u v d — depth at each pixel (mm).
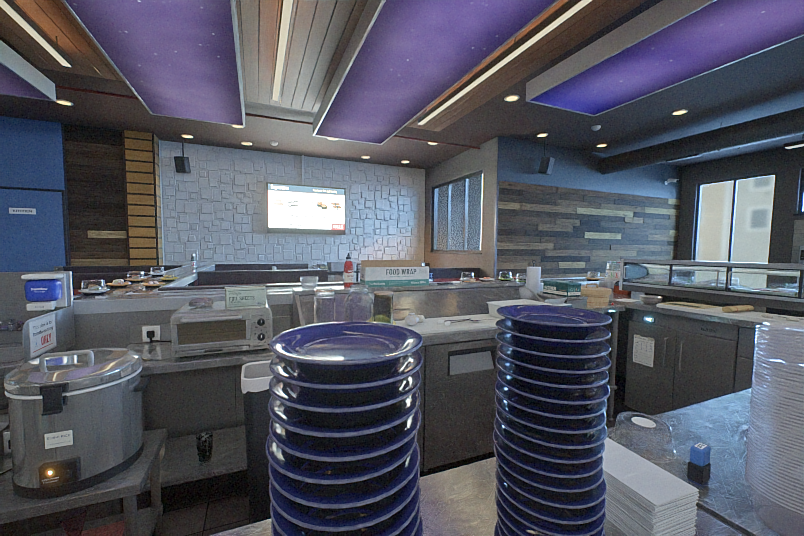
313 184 6288
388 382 287
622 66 2524
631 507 560
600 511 454
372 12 2019
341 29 2571
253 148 5765
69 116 4414
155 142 5162
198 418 2146
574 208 5690
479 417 2007
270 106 4033
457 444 1959
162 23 2091
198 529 1661
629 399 2736
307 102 3873
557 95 3010
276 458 307
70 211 4755
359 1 2277
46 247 4678
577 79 2724
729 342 2150
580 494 515
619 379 3471
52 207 4674
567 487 444
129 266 4936
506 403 535
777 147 5408
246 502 1839
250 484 1577
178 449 1937
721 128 4326
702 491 678
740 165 5917
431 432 1887
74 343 1862
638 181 6245
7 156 4471
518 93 3630
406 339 361
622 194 6109
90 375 1195
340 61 2773
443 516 608
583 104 3190
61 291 1784
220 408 2190
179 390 2095
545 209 5451
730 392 2150
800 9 1913
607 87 2852
